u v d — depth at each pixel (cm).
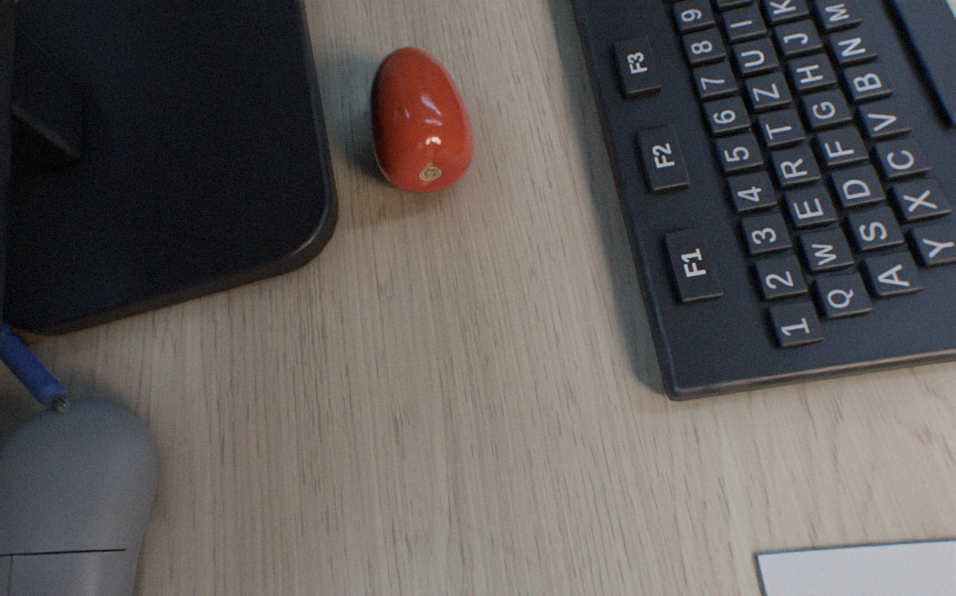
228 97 29.3
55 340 27.7
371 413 24.4
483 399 23.9
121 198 28.2
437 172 25.0
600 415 23.1
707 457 22.0
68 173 29.1
